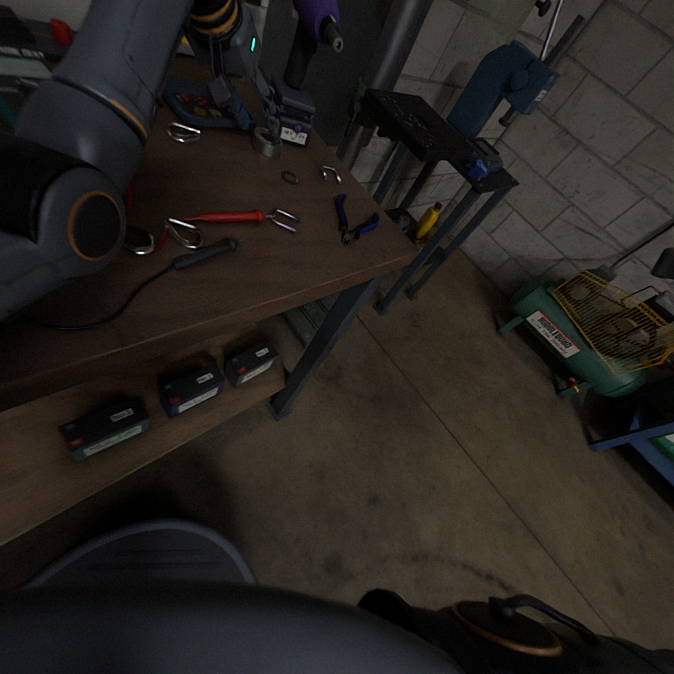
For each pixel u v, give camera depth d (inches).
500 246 96.16
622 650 9.73
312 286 19.20
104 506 37.45
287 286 18.37
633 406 88.31
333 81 43.61
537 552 56.56
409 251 25.60
